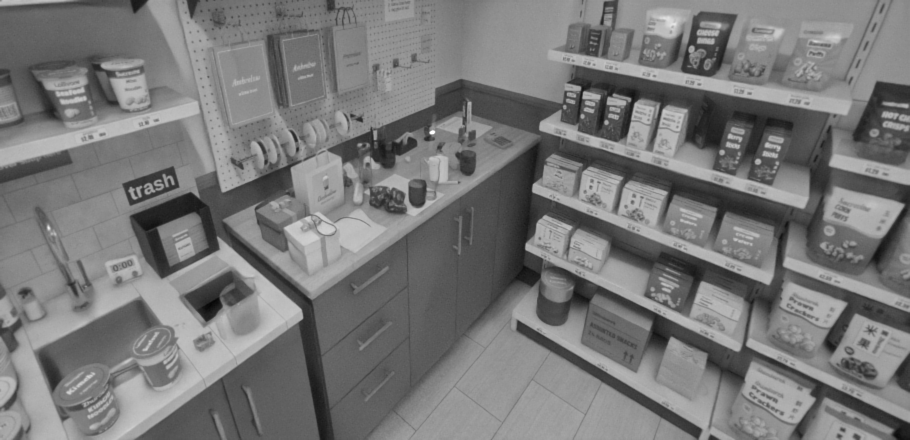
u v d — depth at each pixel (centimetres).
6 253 115.2
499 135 230.3
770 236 153.3
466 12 245.6
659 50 156.5
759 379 168.3
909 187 145.9
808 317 154.1
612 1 181.3
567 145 225.3
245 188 168.8
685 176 191.7
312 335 143.0
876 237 134.8
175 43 134.8
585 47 181.5
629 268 210.4
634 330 198.6
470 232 197.2
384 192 168.5
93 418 88.9
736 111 161.8
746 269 160.0
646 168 202.0
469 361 230.5
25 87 110.8
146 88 112.4
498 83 247.5
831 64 131.6
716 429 182.3
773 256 165.2
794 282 160.3
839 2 142.2
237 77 138.2
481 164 204.7
